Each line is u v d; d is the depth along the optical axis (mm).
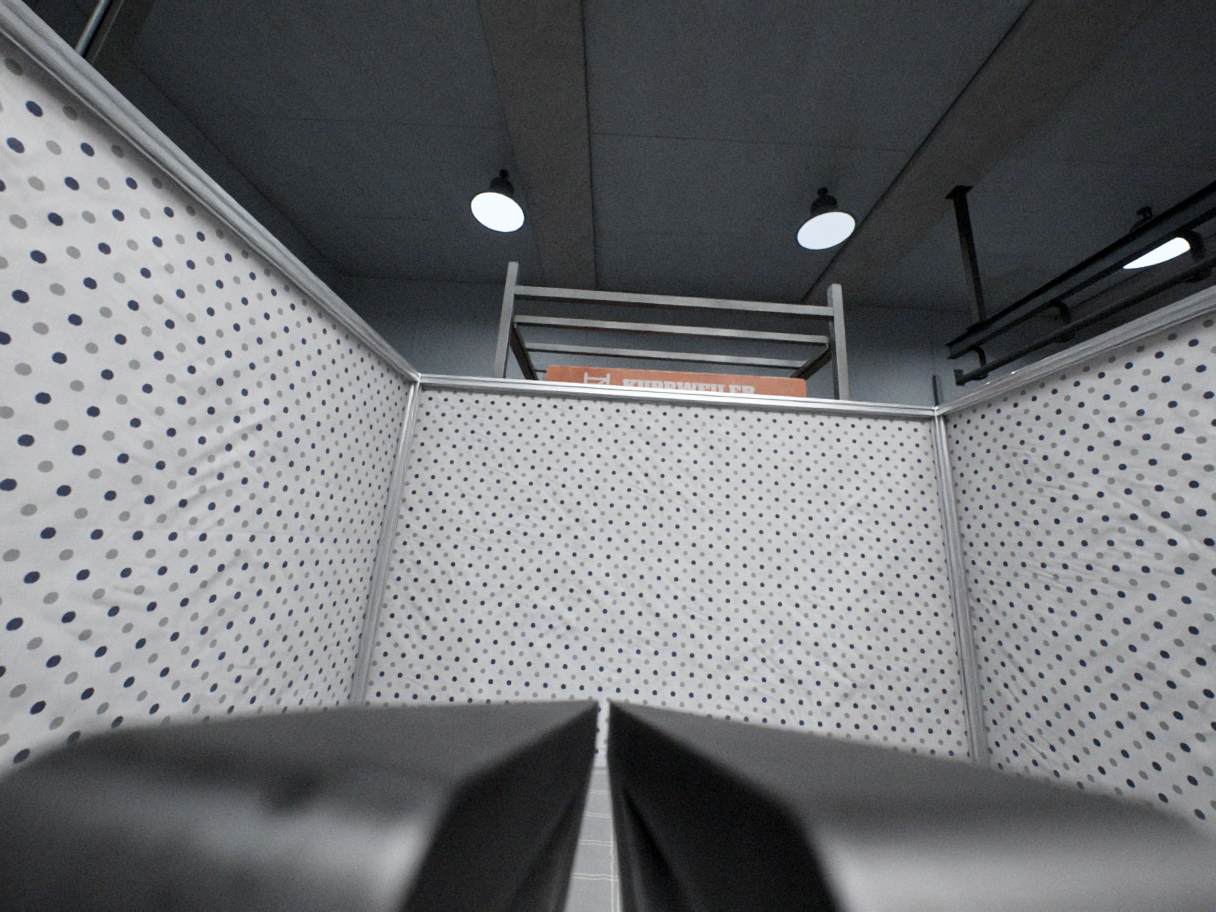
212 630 461
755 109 2923
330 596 658
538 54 2605
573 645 766
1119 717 537
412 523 815
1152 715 505
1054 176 3259
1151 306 4714
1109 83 2617
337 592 675
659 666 759
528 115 2985
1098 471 580
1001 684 700
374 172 3642
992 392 732
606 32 2539
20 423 300
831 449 859
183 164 385
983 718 727
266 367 510
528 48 2577
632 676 755
